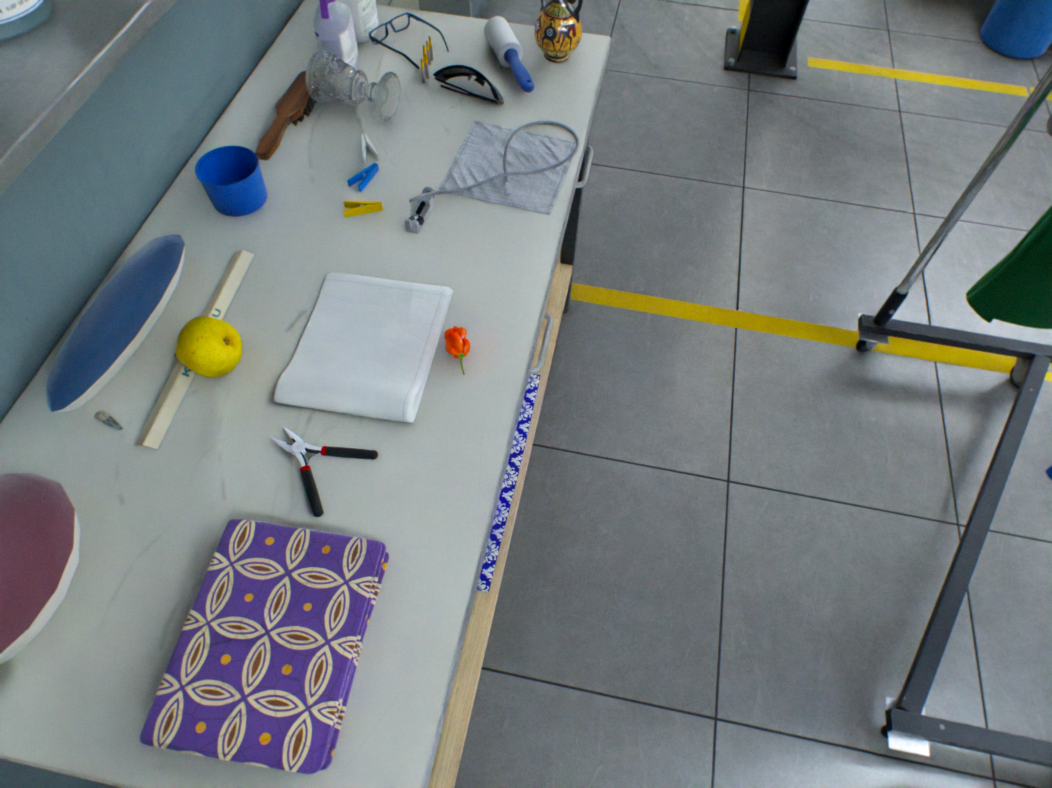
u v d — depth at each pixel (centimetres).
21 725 74.8
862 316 201.4
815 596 171.5
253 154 115.7
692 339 213.7
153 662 78.6
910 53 301.5
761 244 236.5
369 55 143.2
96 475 90.8
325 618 76.2
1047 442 197.2
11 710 75.6
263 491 90.2
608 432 195.0
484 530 88.2
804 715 156.7
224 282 108.1
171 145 120.4
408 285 108.2
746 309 220.7
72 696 76.5
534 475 187.2
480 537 87.7
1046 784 150.6
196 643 74.4
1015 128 145.5
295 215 117.6
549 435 194.0
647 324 216.4
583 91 138.6
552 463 189.3
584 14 311.2
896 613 169.8
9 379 96.0
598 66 143.4
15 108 60.0
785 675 161.2
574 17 136.5
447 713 134.6
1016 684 161.6
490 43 142.6
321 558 79.9
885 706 158.2
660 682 159.7
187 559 85.1
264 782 72.6
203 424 95.4
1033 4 283.5
